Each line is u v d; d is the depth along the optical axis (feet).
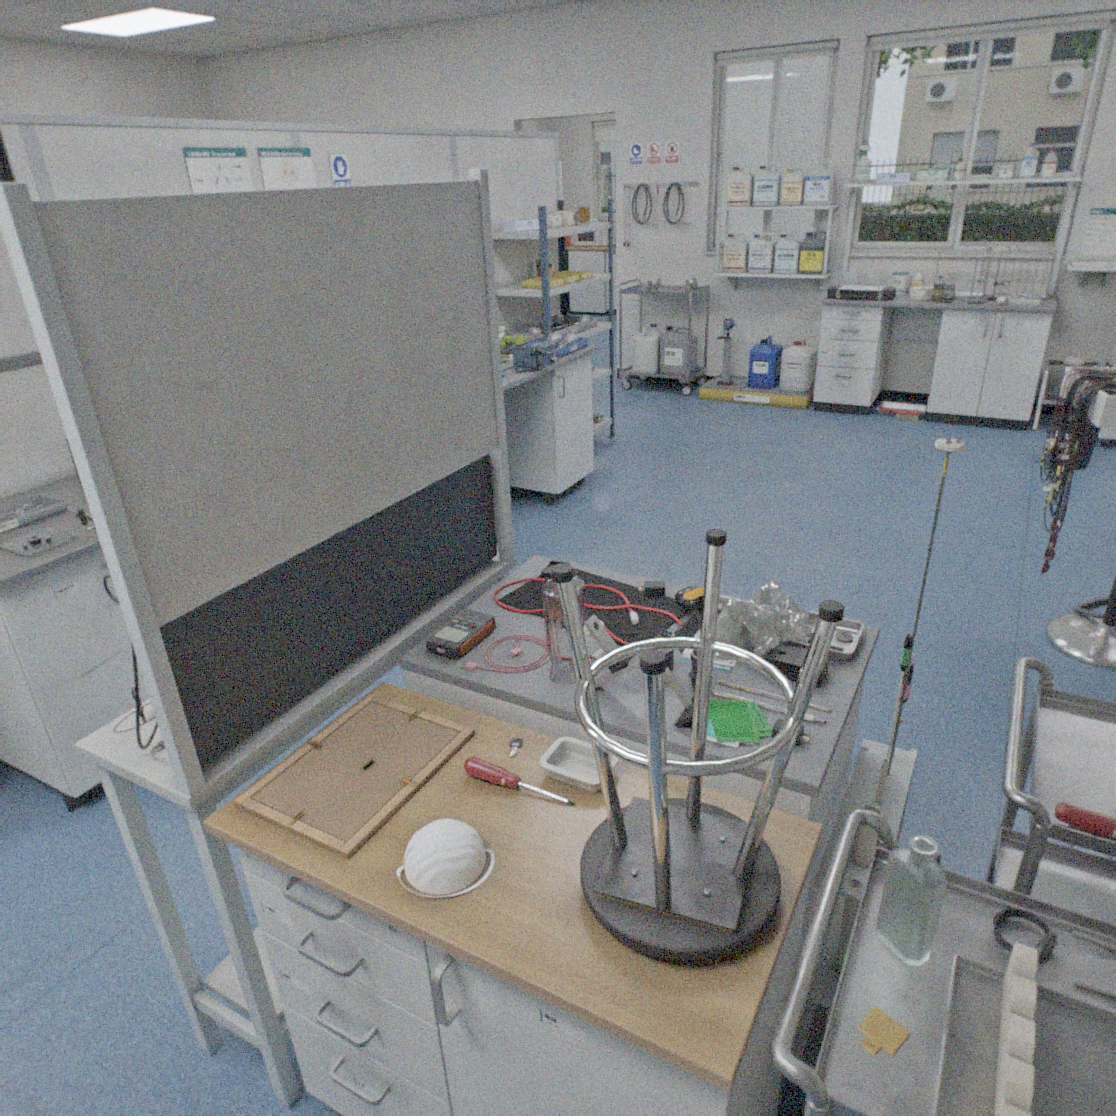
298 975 4.711
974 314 18.010
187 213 3.662
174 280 3.667
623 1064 3.435
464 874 3.754
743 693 4.914
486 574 6.511
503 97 23.207
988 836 7.591
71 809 8.337
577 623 3.303
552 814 4.186
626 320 24.103
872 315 19.042
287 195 4.122
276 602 4.679
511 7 21.648
